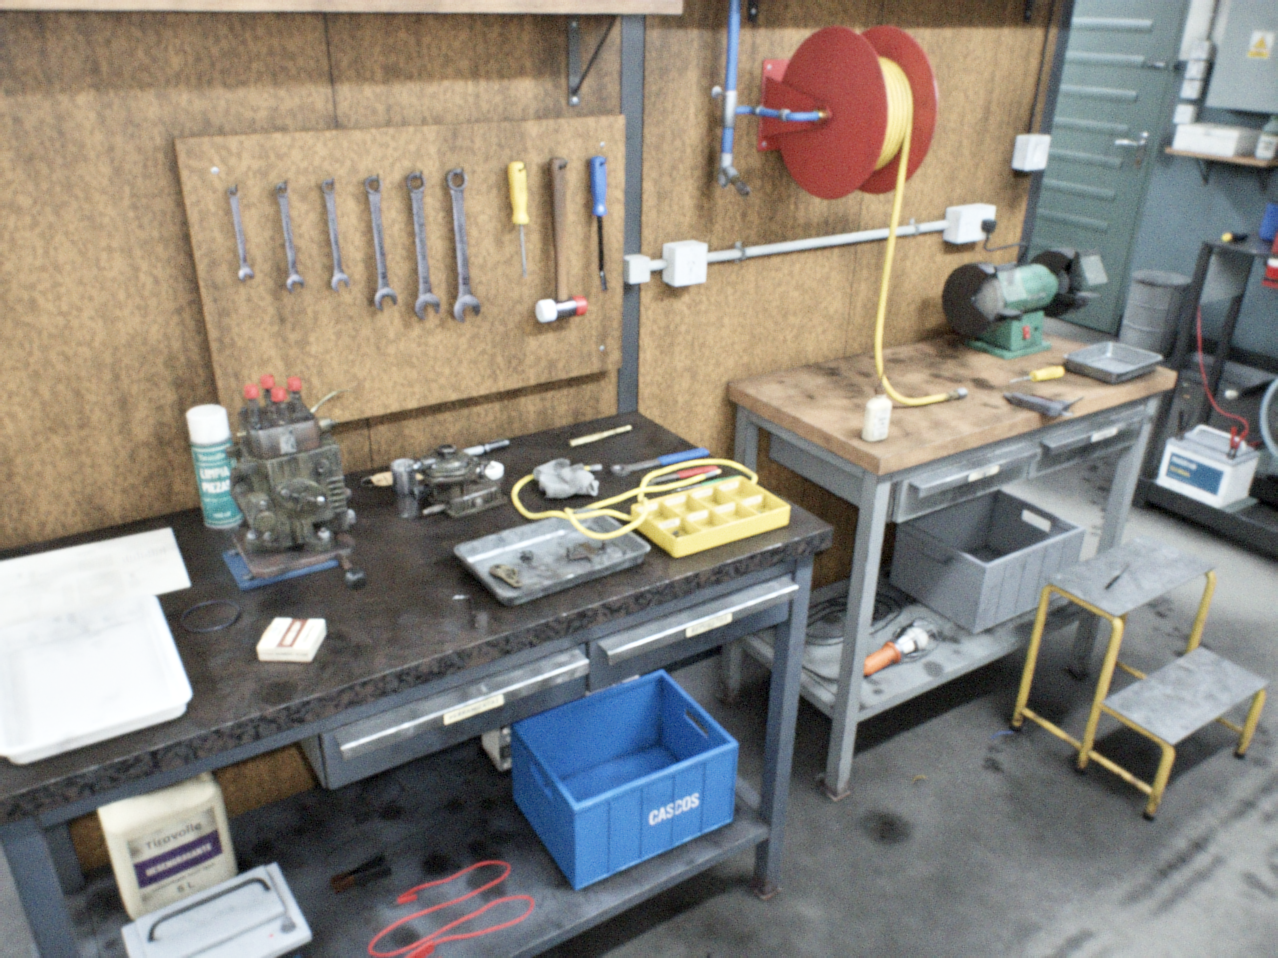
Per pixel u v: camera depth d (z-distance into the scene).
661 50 1.963
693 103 2.046
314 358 1.782
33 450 1.628
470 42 1.759
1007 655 2.968
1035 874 2.228
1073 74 5.661
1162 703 2.406
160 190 1.586
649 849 1.979
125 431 1.693
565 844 1.904
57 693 1.322
